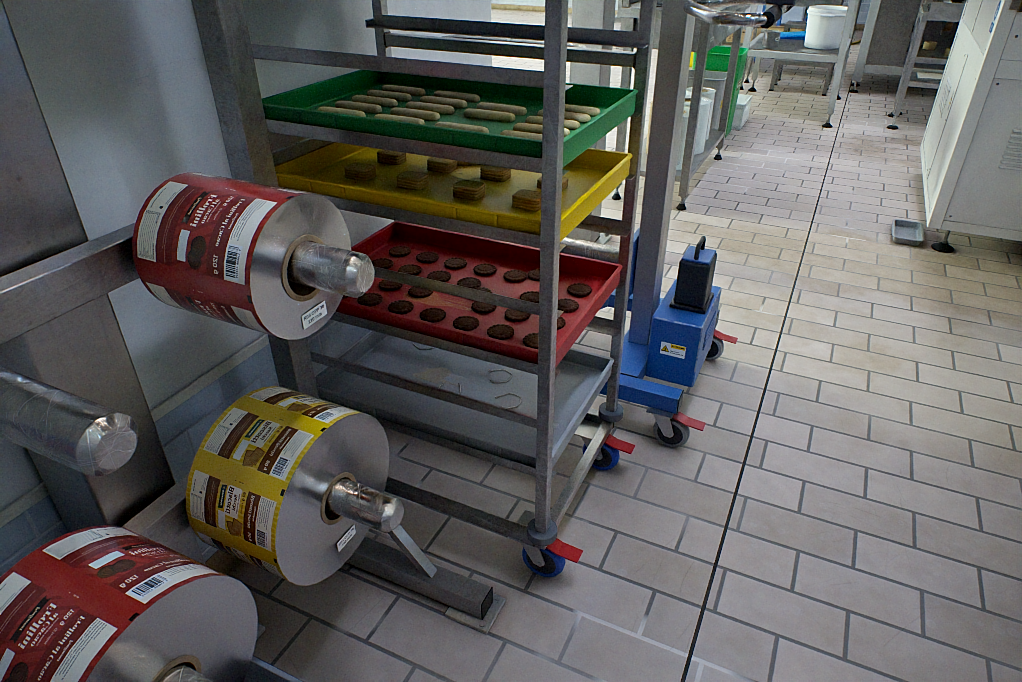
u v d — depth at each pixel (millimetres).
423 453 1884
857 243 3075
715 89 4081
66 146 1018
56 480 1058
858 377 2192
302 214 902
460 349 1295
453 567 1557
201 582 888
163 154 1167
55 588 838
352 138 1165
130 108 1095
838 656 1372
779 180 3793
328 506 1144
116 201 1109
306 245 904
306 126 1195
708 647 1388
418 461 1857
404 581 1487
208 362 1364
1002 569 1553
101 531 950
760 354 2305
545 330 1155
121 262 922
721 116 3976
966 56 3008
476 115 1293
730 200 3531
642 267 1902
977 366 2245
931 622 1437
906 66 4781
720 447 1906
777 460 1861
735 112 4620
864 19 8494
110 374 1008
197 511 1101
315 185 1265
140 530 1062
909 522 1672
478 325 1376
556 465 1843
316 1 1406
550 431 1276
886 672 1343
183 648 886
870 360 2275
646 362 1950
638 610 1462
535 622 1437
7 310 804
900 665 1355
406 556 1508
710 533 1642
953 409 2052
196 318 1312
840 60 4525
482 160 1077
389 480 1577
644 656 1371
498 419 1524
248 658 1015
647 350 1998
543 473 1325
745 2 1679
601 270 1547
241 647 994
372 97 1384
